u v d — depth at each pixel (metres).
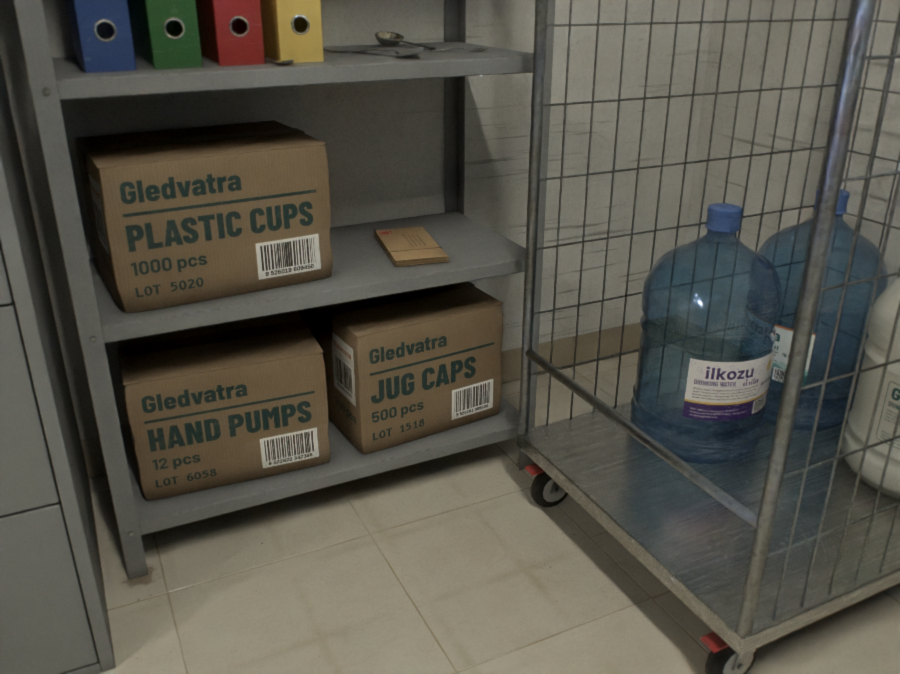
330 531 1.681
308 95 1.758
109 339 1.362
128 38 1.275
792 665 1.351
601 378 2.321
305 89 1.750
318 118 1.786
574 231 2.210
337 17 1.724
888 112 1.744
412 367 1.706
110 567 1.575
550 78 1.546
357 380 1.660
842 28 1.808
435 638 1.410
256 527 1.692
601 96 2.089
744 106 2.107
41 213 1.609
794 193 2.012
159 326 1.392
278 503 1.770
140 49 1.436
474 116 1.952
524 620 1.449
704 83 2.220
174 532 1.675
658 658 1.367
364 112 1.827
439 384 1.760
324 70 1.356
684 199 2.343
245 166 1.408
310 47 1.404
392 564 1.587
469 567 1.579
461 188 1.976
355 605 1.483
